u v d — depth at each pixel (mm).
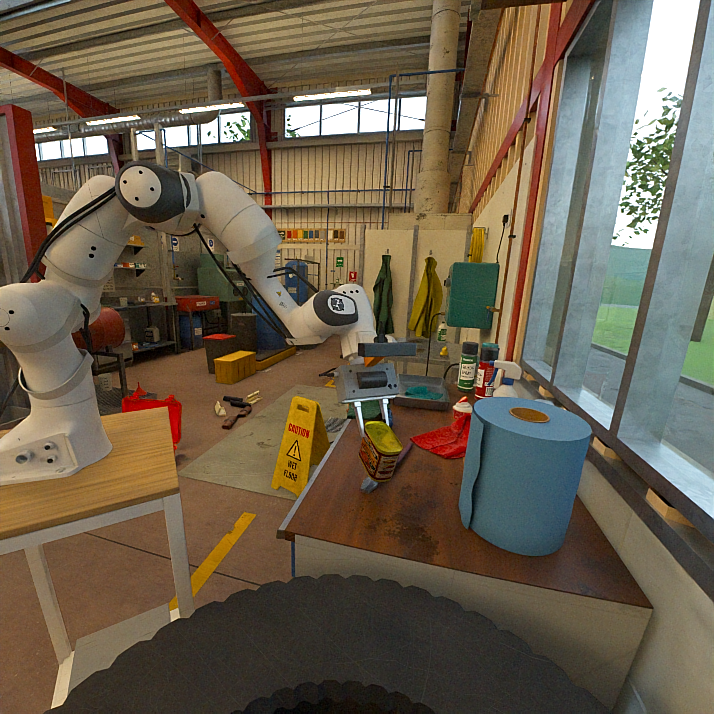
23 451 605
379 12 5555
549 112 1172
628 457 580
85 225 567
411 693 331
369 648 372
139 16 5691
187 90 8167
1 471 603
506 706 318
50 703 952
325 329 686
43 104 8812
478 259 2217
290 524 575
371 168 7715
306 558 563
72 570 1420
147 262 5461
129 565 1468
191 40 6381
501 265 1736
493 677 341
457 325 1889
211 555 1553
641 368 585
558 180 1129
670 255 536
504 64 2223
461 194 5604
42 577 884
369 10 5474
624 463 619
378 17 5621
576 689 335
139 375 4274
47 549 1519
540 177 1227
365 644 376
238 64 6685
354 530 567
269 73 7387
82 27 5940
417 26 5842
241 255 640
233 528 1733
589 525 596
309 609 408
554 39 1145
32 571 868
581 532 578
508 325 1472
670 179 528
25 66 6749
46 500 559
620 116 778
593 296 881
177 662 341
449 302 1880
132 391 3085
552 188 1139
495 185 2224
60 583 1353
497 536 537
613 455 636
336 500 644
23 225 1859
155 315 5738
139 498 586
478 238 2184
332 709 449
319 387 4104
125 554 1526
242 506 1908
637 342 585
